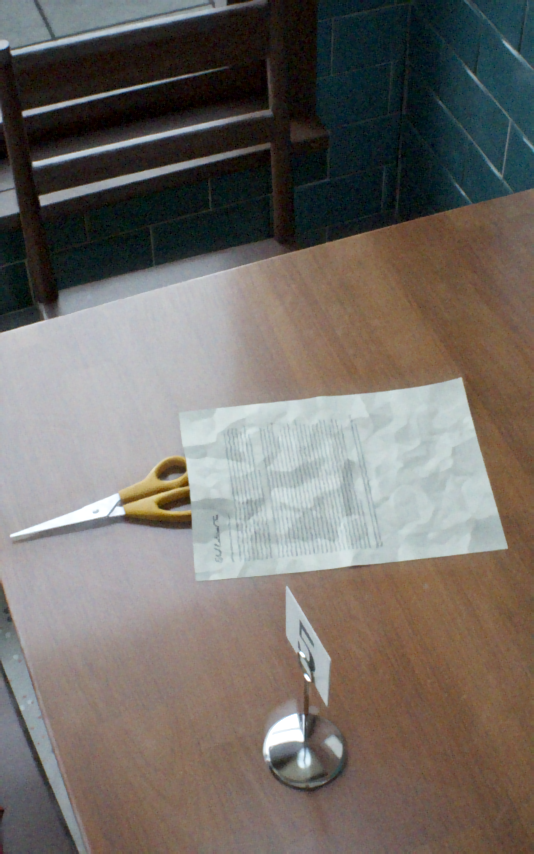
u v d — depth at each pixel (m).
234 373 1.375
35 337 1.410
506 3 1.622
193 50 1.672
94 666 1.152
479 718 1.119
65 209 1.866
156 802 1.070
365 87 1.988
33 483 1.283
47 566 1.221
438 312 1.432
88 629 1.177
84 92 1.663
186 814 1.063
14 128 1.653
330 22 1.871
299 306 1.439
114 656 1.159
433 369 1.379
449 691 1.136
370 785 1.079
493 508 1.262
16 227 1.856
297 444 1.313
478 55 1.747
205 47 1.675
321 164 2.074
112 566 1.221
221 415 1.338
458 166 1.914
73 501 1.269
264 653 1.161
